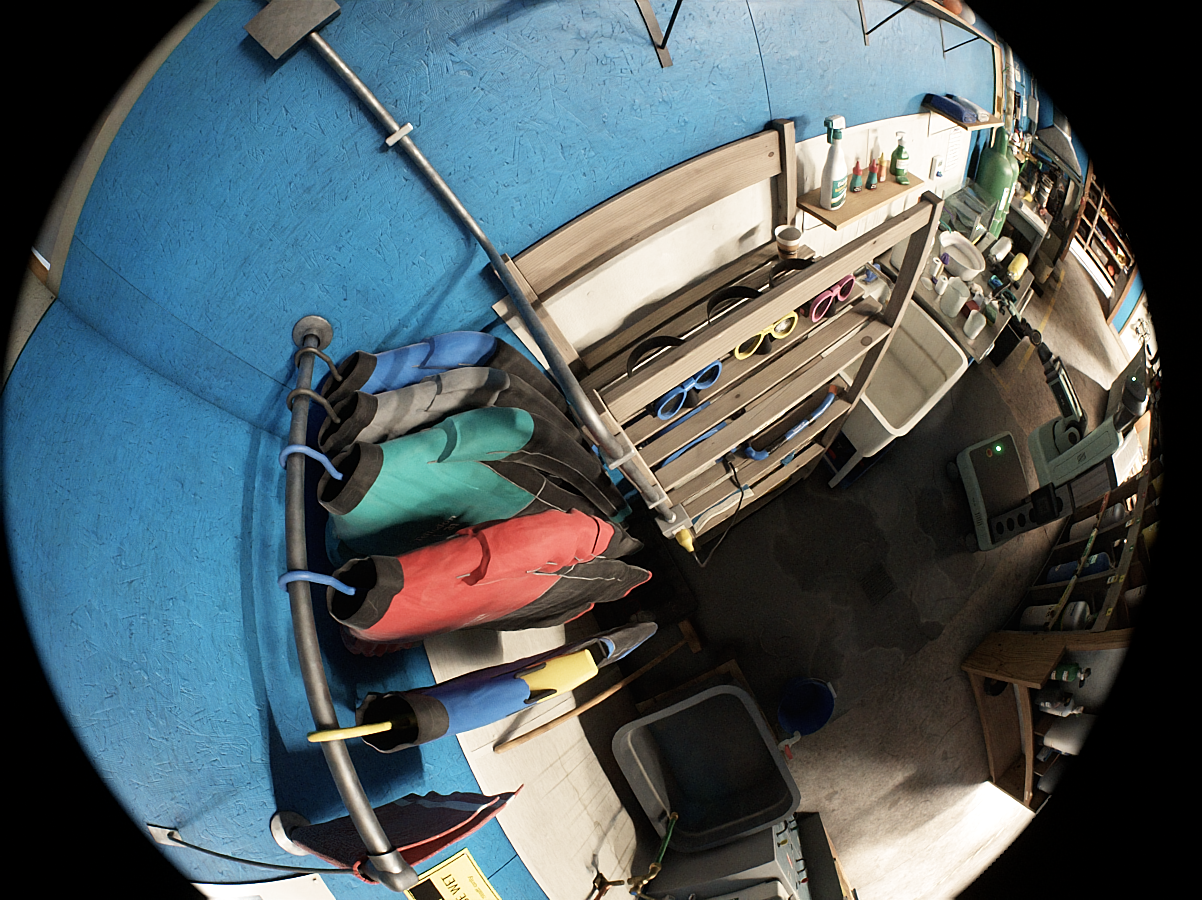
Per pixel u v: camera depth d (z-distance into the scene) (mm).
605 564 776
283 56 141
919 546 1306
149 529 265
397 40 224
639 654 1722
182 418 405
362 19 165
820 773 1060
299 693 390
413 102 322
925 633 1120
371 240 472
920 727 895
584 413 361
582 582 740
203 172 203
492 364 672
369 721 310
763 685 1414
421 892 226
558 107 414
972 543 1088
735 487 1020
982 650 831
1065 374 407
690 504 1056
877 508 1488
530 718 871
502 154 453
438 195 467
